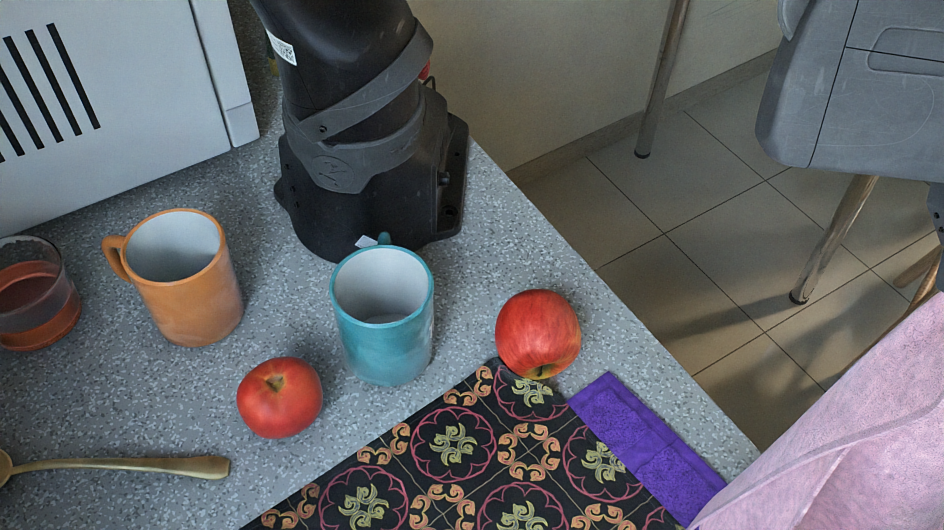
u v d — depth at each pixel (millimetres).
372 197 716
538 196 2062
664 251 1959
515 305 660
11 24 640
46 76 682
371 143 668
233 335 721
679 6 1790
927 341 369
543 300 656
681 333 1818
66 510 626
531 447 653
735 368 1766
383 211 732
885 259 1950
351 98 628
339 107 634
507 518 618
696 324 1833
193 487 637
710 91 2265
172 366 702
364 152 671
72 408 677
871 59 317
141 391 687
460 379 697
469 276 763
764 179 2105
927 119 318
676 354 1785
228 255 676
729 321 1839
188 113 781
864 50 314
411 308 715
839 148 324
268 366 639
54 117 711
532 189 2076
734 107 2269
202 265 738
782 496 447
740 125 2226
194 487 637
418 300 696
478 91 1756
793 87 321
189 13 713
